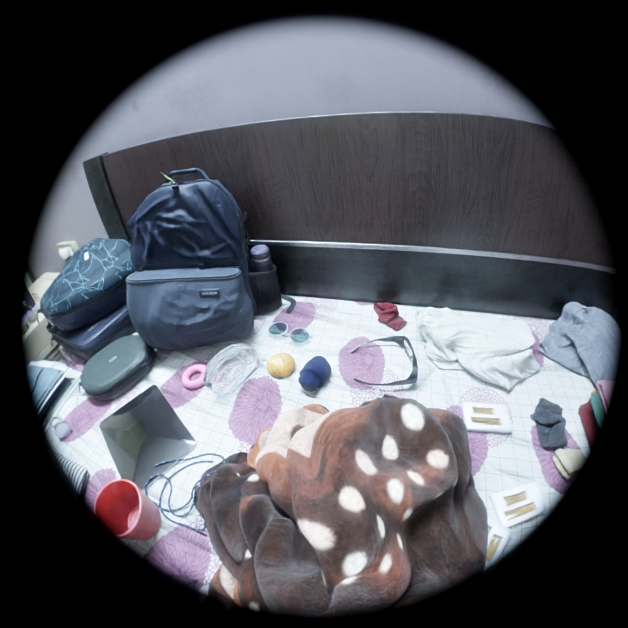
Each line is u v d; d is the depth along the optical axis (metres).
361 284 0.850
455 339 0.642
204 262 0.691
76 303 0.695
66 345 0.743
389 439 0.375
